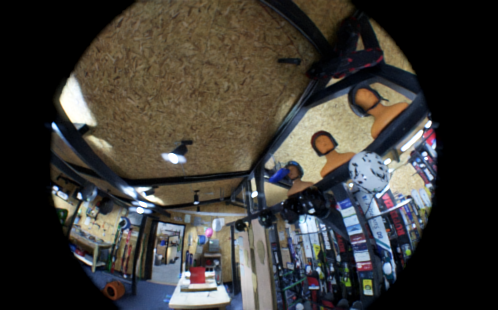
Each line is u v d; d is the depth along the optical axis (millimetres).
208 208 3699
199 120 903
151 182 1287
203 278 1158
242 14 299
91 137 454
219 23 327
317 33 355
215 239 3004
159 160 1109
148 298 735
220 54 502
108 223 1686
